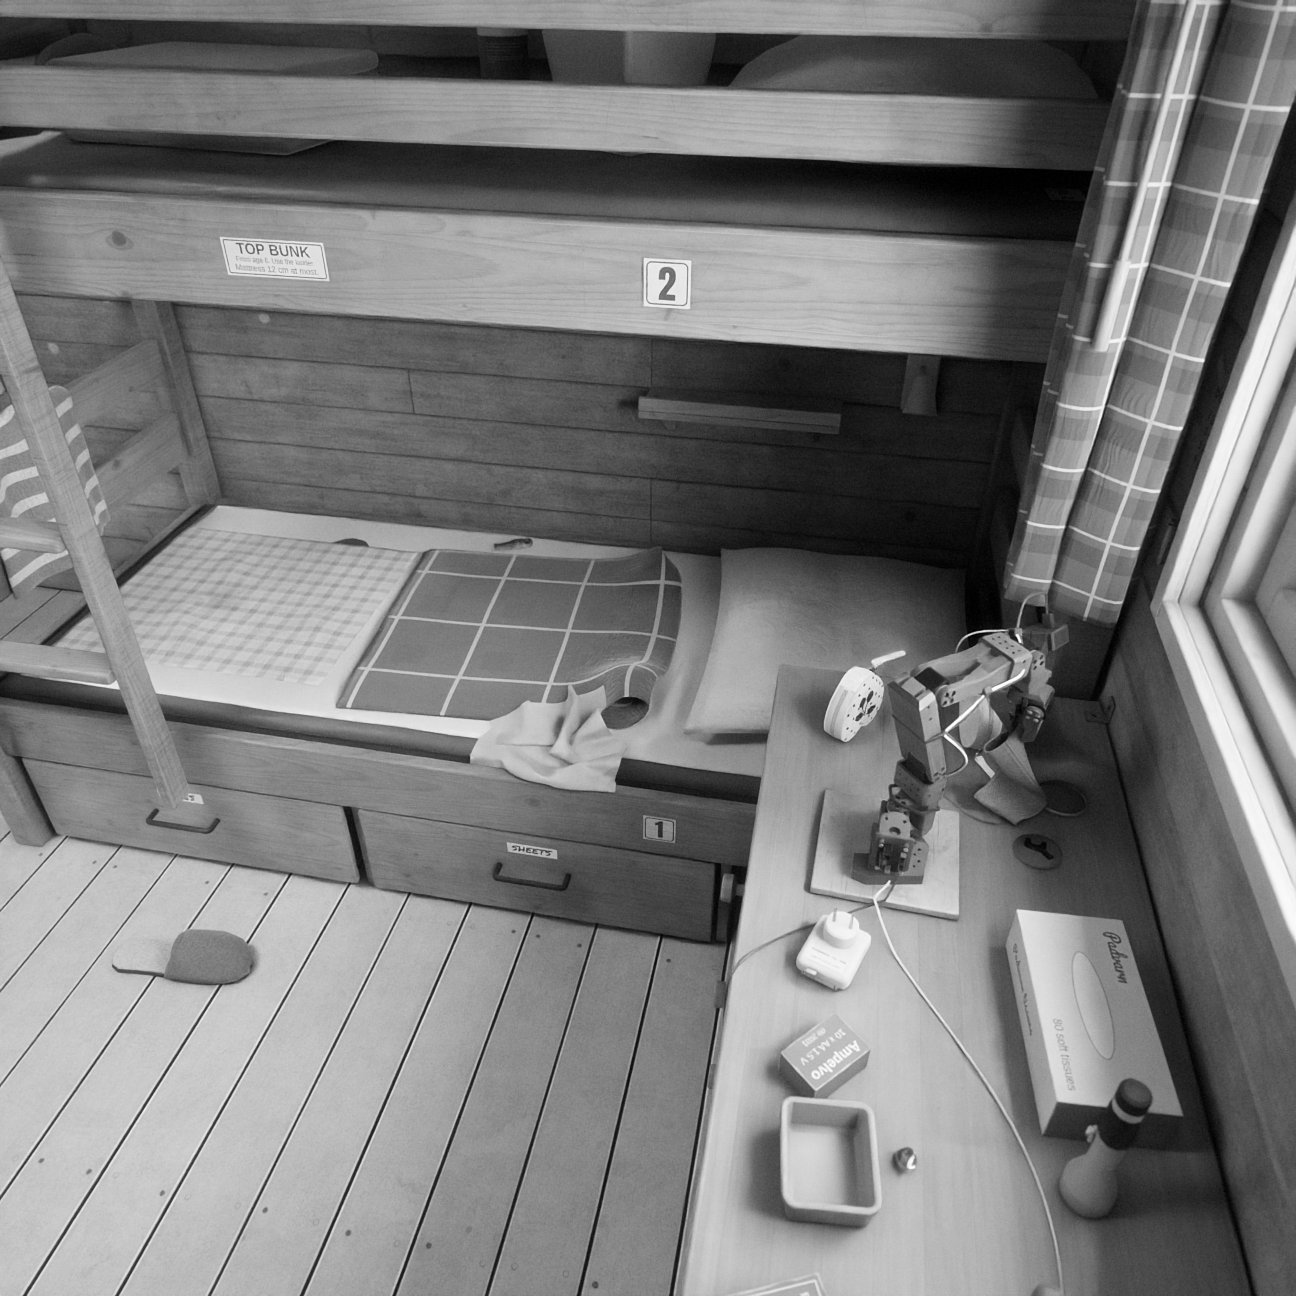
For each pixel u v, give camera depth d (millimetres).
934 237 1210
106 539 2967
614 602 2270
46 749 2086
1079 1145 949
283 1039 1879
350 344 2457
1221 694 1024
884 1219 894
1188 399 1047
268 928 2084
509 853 1990
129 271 1433
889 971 1104
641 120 1192
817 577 2121
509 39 1783
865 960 1116
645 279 1294
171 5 1222
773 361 2275
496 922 2098
